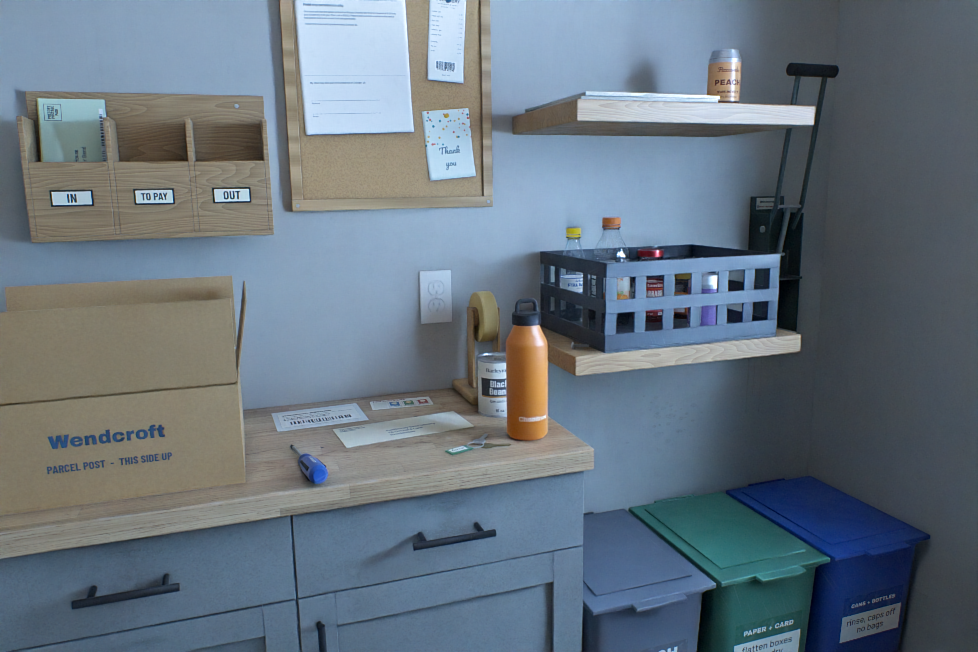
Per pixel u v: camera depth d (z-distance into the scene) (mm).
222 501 1030
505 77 1530
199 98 1339
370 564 1146
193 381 1042
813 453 1969
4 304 1299
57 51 1261
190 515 1017
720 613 1472
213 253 1400
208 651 1092
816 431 1953
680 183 1710
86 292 1232
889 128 1664
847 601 1573
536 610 1271
